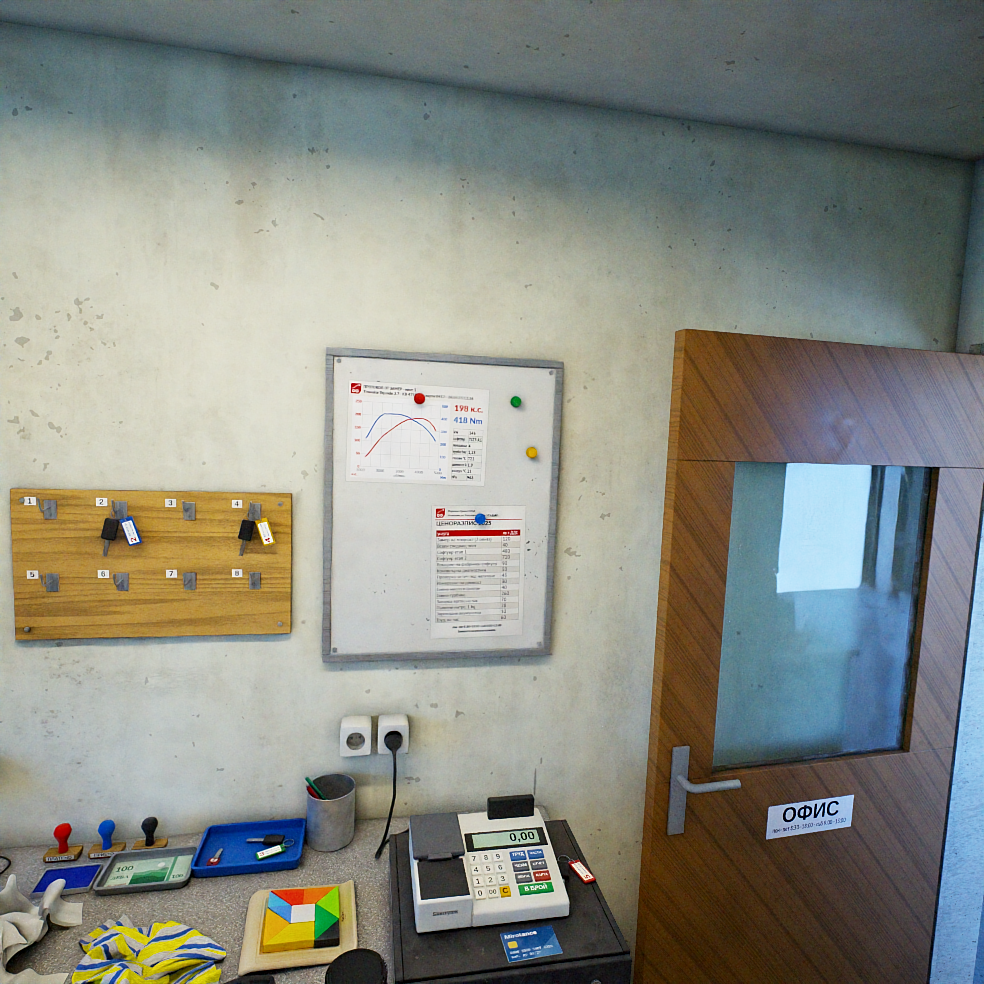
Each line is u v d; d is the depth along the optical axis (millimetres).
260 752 1343
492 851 1091
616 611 1466
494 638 1401
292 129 1229
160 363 1227
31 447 1200
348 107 1244
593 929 992
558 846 1188
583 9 1031
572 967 925
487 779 1448
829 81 1209
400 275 1296
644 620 1482
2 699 1236
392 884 1073
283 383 1274
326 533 1303
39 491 1198
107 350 1207
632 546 1457
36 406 1194
